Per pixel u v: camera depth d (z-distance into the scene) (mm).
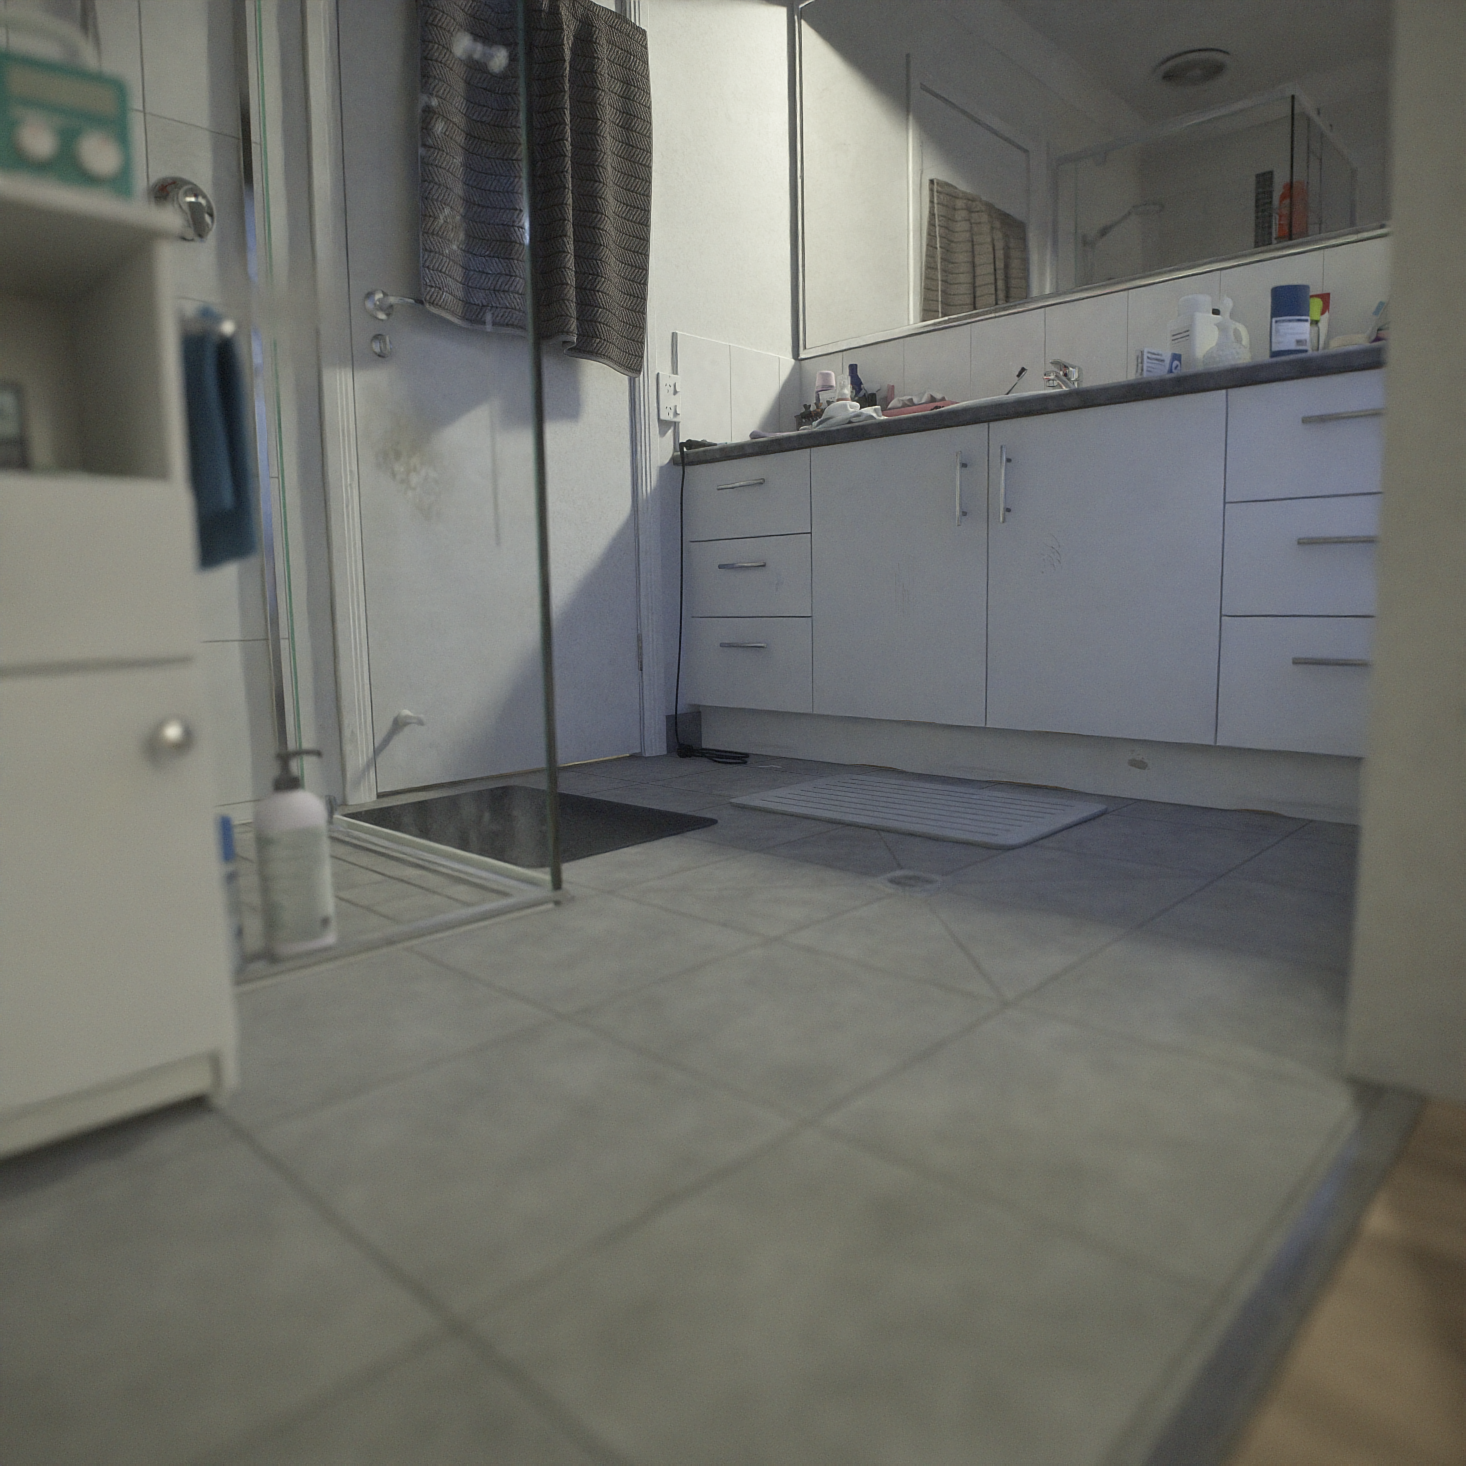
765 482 2447
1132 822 1751
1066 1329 536
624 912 1297
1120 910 1262
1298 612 1676
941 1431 470
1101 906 1280
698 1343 533
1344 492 1609
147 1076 767
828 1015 962
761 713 2601
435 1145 738
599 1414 485
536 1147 734
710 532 2590
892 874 1446
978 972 1064
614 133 2326
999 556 2044
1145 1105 775
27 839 674
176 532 728
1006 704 2068
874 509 2239
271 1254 610
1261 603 1714
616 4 2380
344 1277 589
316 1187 684
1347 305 1977
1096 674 1930
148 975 735
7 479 662
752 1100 799
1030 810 1825
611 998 1014
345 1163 714
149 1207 659
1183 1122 747
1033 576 1998
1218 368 1699
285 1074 854
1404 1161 683
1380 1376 491
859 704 2323
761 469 2451
